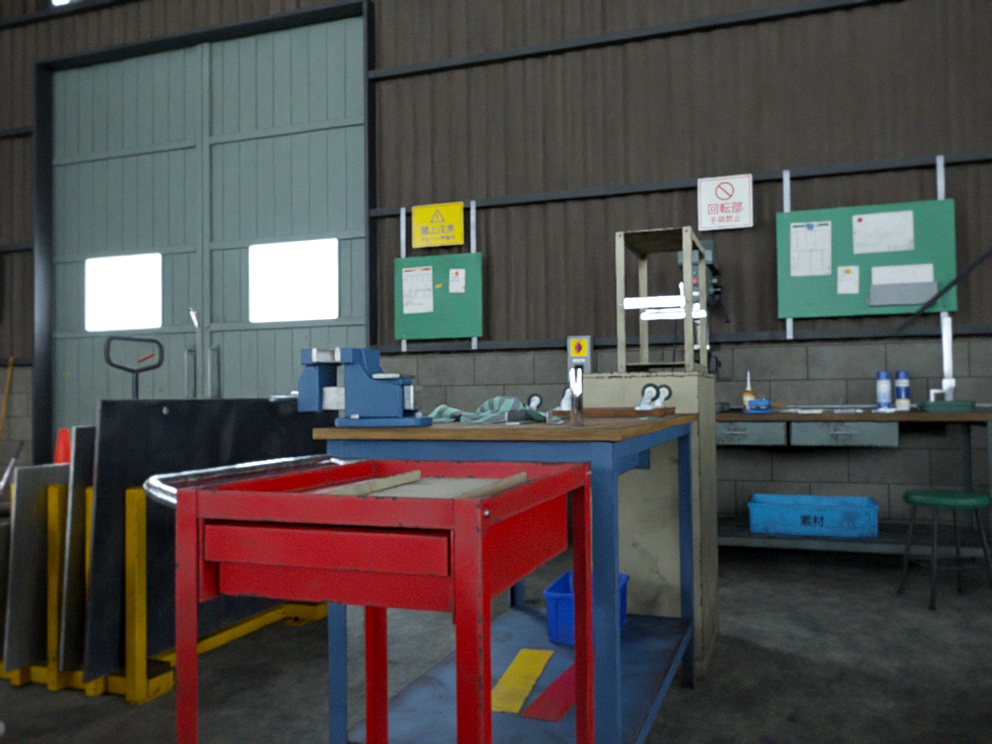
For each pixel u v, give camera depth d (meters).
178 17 6.574
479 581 0.922
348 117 6.110
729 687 2.594
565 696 1.952
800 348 4.862
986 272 4.654
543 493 1.163
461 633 0.928
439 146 5.766
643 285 3.248
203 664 2.881
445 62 5.677
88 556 2.582
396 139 5.905
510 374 5.459
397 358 5.737
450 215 5.637
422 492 1.236
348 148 6.141
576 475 1.337
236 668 2.834
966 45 4.684
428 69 5.724
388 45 5.926
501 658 2.247
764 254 5.030
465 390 5.563
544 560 1.265
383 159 5.906
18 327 7.058
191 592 1.051
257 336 6.371
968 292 4.659
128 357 6.789
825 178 4.947
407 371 5.710
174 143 6.637
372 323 5.856
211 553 1.047
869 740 2.188
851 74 4.907
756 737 2.215
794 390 4.868
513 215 5.570
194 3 6.493
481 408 2.187
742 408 4.944
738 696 2.516
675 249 3.160
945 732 2.233
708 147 5.179
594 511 1.544
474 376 5.544
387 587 0.989
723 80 5.141
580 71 5.466
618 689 1.540
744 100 5.088
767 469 4.910
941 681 2.625
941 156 4.644
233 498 1.037
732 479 4.975
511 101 5.590
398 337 5.733
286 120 6.327
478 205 5.574
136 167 6.793
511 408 2.091
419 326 5.682
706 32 5.198
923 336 4.733
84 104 7.000
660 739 2.210
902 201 4.805
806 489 4.835
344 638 1.714
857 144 4.874
